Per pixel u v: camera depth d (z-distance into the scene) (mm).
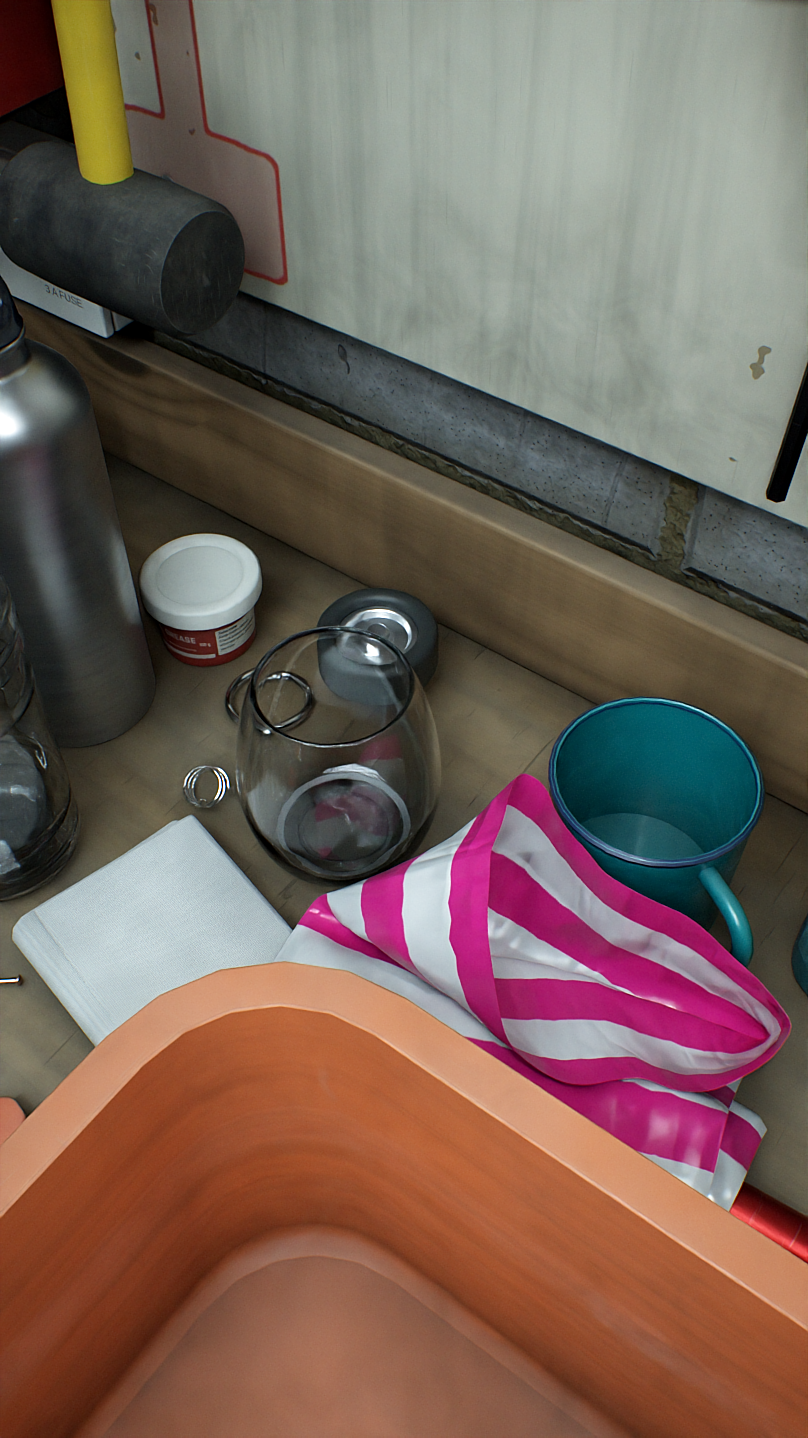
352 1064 383
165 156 557
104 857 586
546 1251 375
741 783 530
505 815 526
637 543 586
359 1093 391
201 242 506
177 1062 372
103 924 537
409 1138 390
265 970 380
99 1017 510
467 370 527
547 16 407
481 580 635
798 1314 315
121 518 741
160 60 523
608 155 425
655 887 499
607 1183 337
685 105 397
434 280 507
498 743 628
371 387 630
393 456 640
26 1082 514
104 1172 366
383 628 620
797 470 458
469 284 498
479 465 618
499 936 545
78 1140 349
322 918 539
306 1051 386
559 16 404
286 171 519
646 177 421
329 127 491
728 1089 499
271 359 664
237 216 553
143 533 732
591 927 525
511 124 440
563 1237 364
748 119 388
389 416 636
